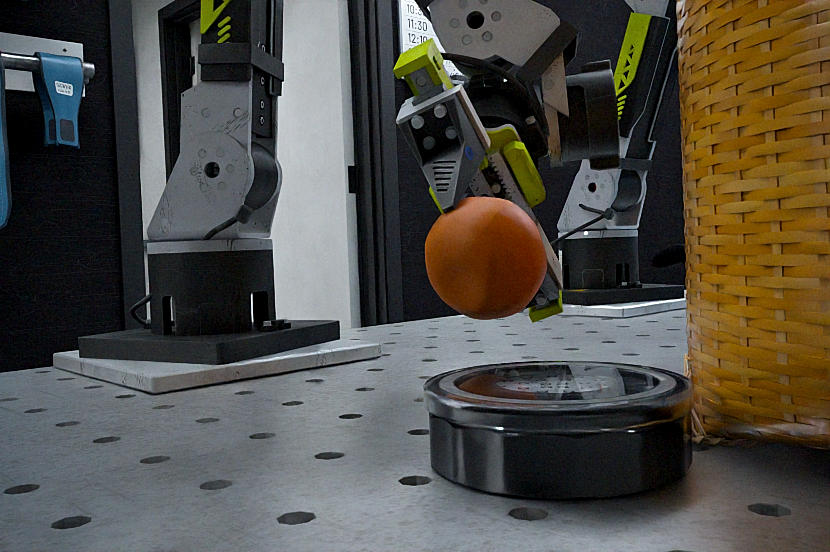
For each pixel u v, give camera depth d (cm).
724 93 28.5
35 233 191.9
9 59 178.6
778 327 26.4
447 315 286.6
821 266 24.8
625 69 87.1
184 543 23.1
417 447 33.0
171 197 57.3
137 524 24.9
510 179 47.0
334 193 277.2
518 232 37.8
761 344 27.3
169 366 51.5
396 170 268.4
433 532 23.2
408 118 42.5
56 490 28.9
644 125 89.7
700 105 30.4
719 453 30.5
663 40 85.5
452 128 42.2
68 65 186.2
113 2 203.5
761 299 27.1
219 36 56.2
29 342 191.0
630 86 86.9
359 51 270.7
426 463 30.6
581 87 52.2
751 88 27.0
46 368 61.4
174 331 59.6
